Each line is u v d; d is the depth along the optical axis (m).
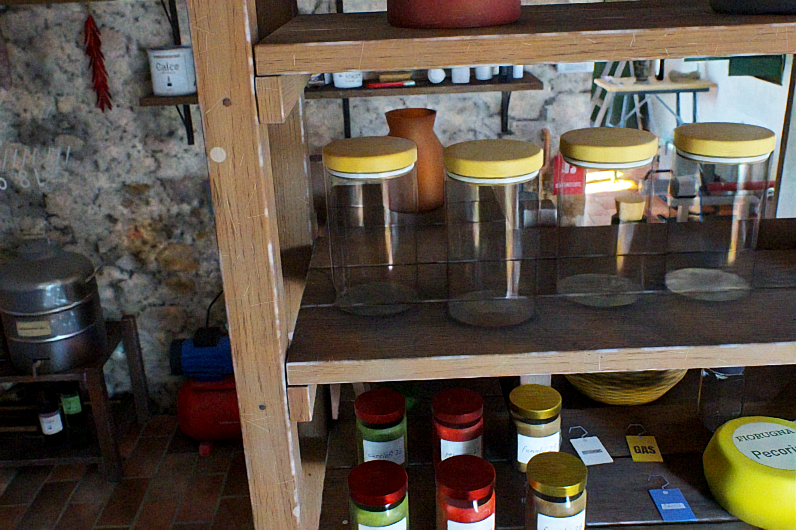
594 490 1.025
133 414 3.317
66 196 3.063
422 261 0.995
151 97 2.709
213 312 3.264
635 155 0.777
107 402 2.897
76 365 2.866
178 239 3.138
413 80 2.736
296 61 0.653
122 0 2.801
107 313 3.255
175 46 2.779
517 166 0.741
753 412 1.180
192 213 3.101
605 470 1.063
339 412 1.372
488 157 0.752
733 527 0.950
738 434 1.001
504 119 2.952
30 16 2.818
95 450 2.996
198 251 3.158
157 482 2.991
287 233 1.065
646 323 0.807
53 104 2.936
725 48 0.654
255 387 0.763
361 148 0.808
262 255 0.713
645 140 0.793
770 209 3.655
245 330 0.740
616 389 1.275
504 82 2.710
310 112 2.965
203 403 3.049
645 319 0.816
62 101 2.926
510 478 1.055
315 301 0.891
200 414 3.044
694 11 0.794
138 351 3.265
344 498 1.029
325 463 1.202
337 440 1.154
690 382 1.383
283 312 0.768
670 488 1.023
